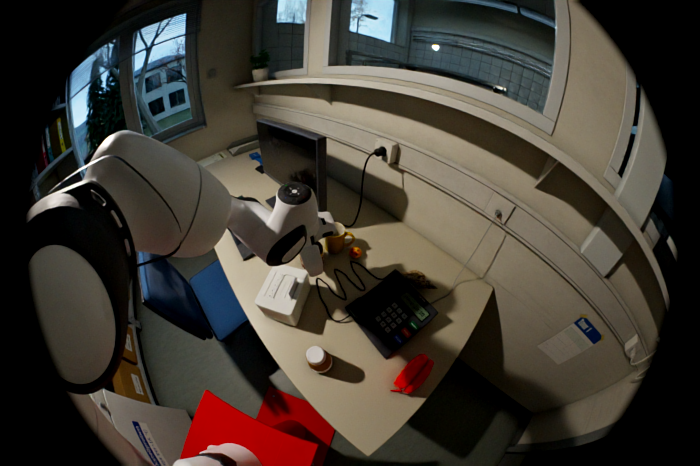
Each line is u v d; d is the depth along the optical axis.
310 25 0.652
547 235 0.415
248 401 0.817
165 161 0.110
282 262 0.395
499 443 0.546
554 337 0.471
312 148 0.597
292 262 0.716
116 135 0.063
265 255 0.365
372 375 0.457
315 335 0.533
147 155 0.091
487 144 0.485
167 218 0.119
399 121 0.679
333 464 0.591
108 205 0.053
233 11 0.714
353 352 0.504
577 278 0.348
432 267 0.740
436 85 0.495
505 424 0.649
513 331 0.652
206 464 0.108
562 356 0.433
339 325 0.562
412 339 0.537
